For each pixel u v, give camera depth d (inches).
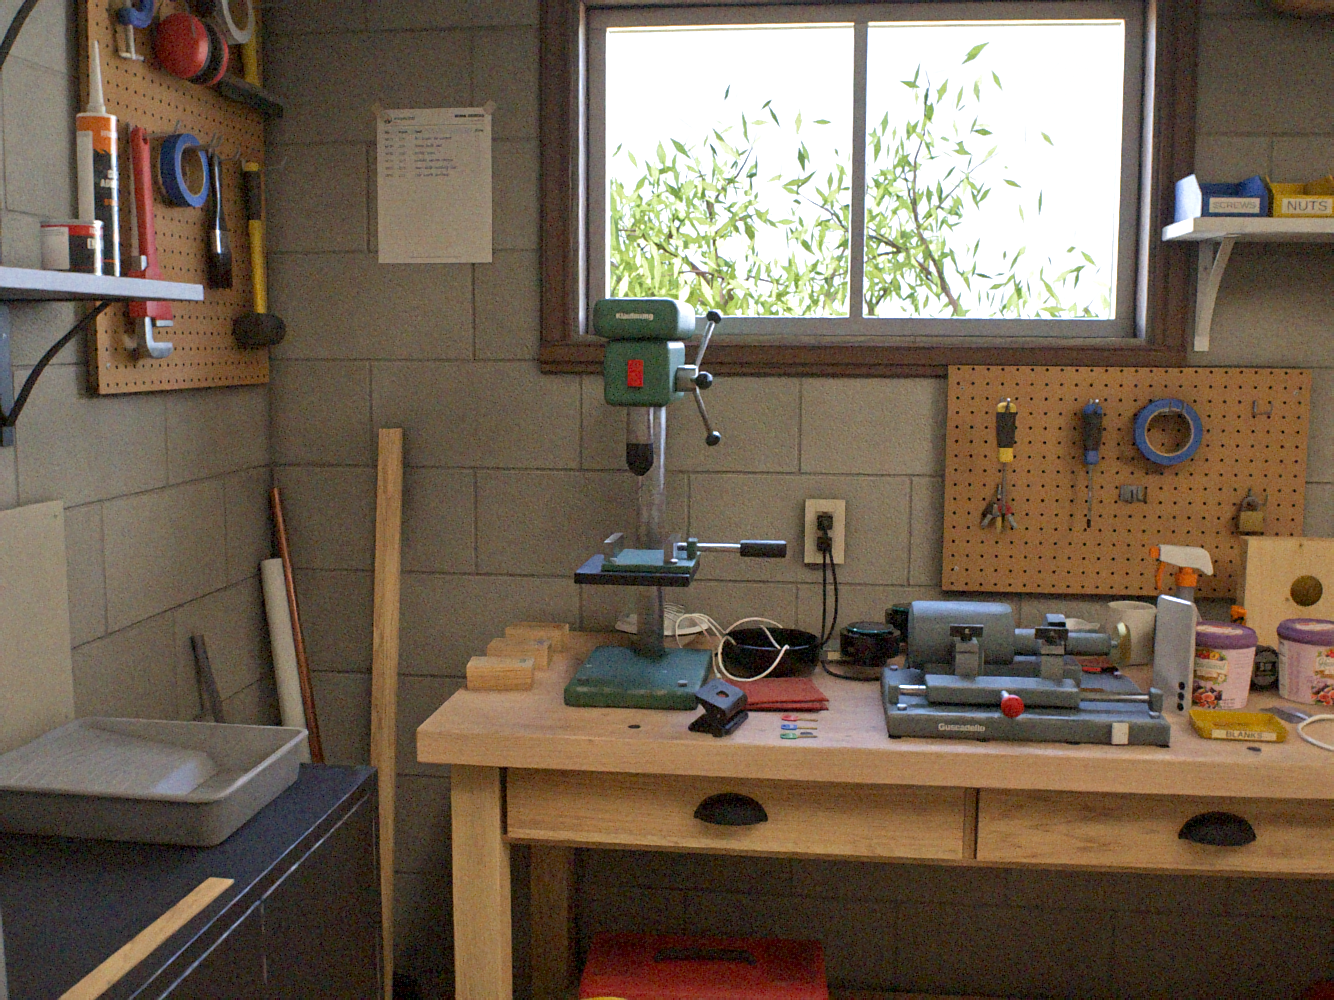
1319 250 86.19
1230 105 85.83
